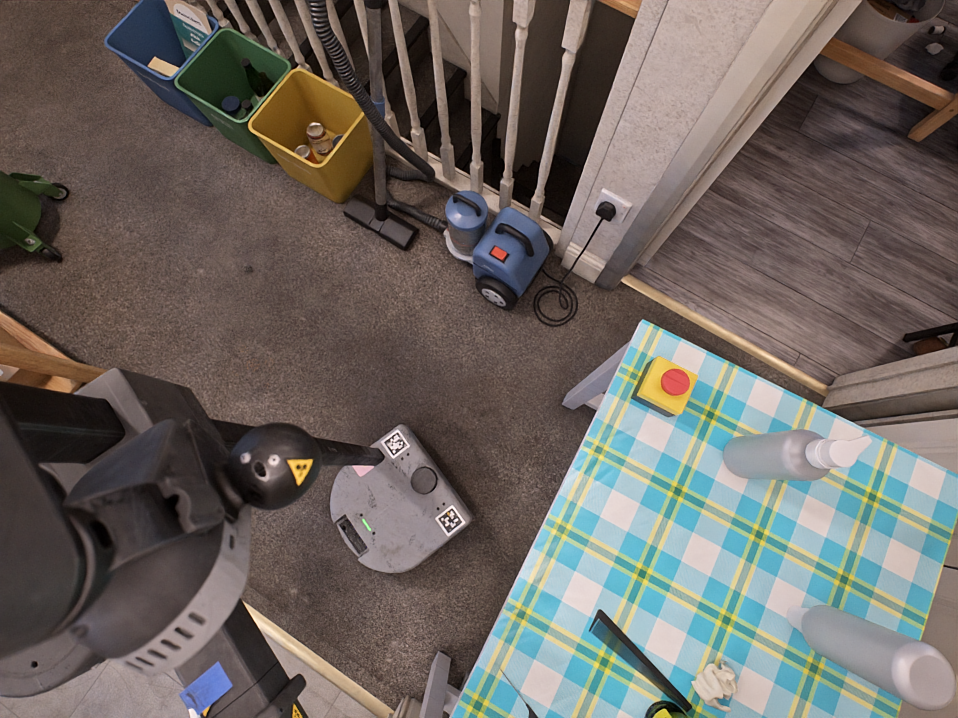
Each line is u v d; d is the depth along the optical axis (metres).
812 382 1.550
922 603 0.711
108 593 0.187
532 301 1.613
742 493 0.745
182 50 1.765
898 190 1.706
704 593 0.714
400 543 1.292
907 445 1.218
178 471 0.229
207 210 1.685
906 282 1.630
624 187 1.145
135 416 0.363
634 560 0.724
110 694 1.353
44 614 0.144
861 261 1.646
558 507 0.740
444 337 1.584
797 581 0.718
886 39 1.592
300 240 1.660
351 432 1.515
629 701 0.682
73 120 1.764
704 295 1.618
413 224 1.674
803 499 0.744
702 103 0.842
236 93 1.714
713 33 0.731
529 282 1.496
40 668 0.364
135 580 0.190
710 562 0.723
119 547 0.173
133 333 1.586
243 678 0.359
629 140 1.009
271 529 1.451
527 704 0.679
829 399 1.519
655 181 1.071
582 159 4.577
